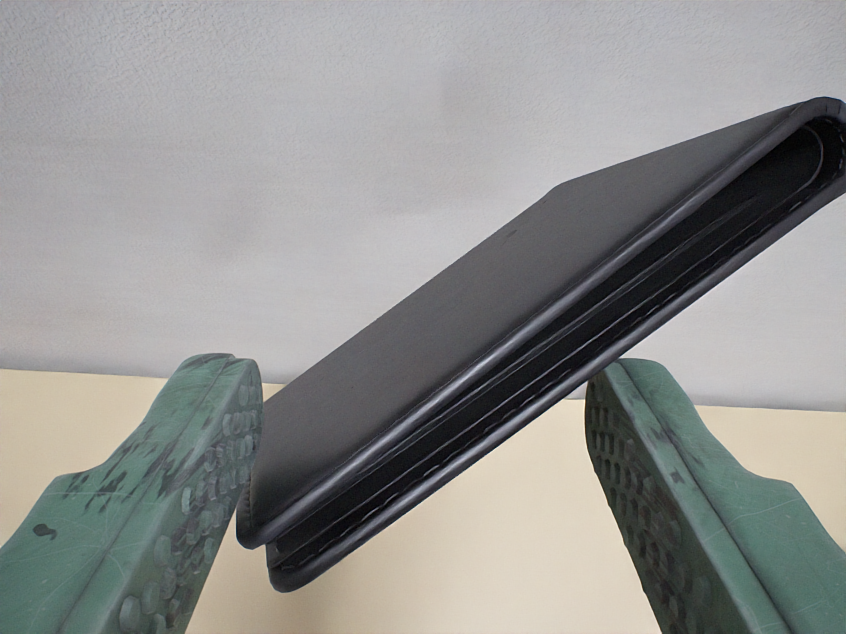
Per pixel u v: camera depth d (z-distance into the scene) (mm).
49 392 384
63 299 326
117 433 375
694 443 82
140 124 211
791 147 115
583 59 181
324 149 219
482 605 343
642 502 84
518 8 167
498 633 337
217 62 187
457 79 189
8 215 261
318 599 342
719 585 62
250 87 195
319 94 197
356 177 231
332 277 295
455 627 338
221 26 176
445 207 245
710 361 359
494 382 107
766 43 173
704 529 68
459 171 226
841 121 104
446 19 171
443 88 193
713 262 102
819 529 68
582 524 361
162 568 68
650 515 81
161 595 68
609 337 99
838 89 185
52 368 412
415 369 103
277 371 400
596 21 170
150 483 73
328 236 265
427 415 89
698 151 115
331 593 343
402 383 100
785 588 59
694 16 167
